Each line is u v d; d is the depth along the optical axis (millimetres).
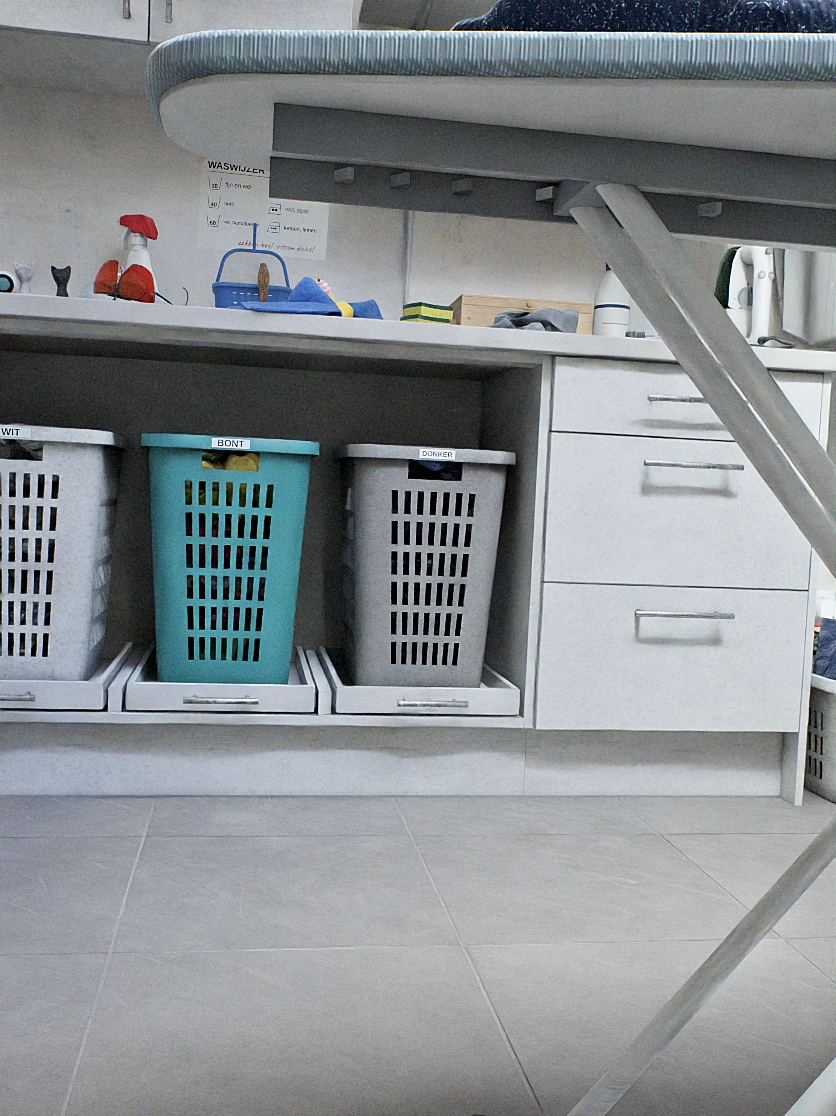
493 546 2144
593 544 2071
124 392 2451
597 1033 1208
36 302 1861
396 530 2183
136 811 1940
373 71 610
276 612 2083
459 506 2258
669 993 1315
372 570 2104
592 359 2045
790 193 705
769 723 2153
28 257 2422
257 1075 1090
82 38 2115
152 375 2458
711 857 1832
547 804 2104
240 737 2050
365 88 621
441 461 2201
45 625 2086
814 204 814
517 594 2176
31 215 2416
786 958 1434
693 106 626
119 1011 1208
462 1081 1097
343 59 608
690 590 2108
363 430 2542
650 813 2076
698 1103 1076
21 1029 1159
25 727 1987
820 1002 1310
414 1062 1129
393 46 604
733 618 2080
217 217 2479
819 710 2218
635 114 643
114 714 1971
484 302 2368
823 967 1411
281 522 2061
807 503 803
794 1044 1204
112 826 1850
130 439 2460
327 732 2076
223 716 2003
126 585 2481
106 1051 1122
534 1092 1083
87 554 2034
